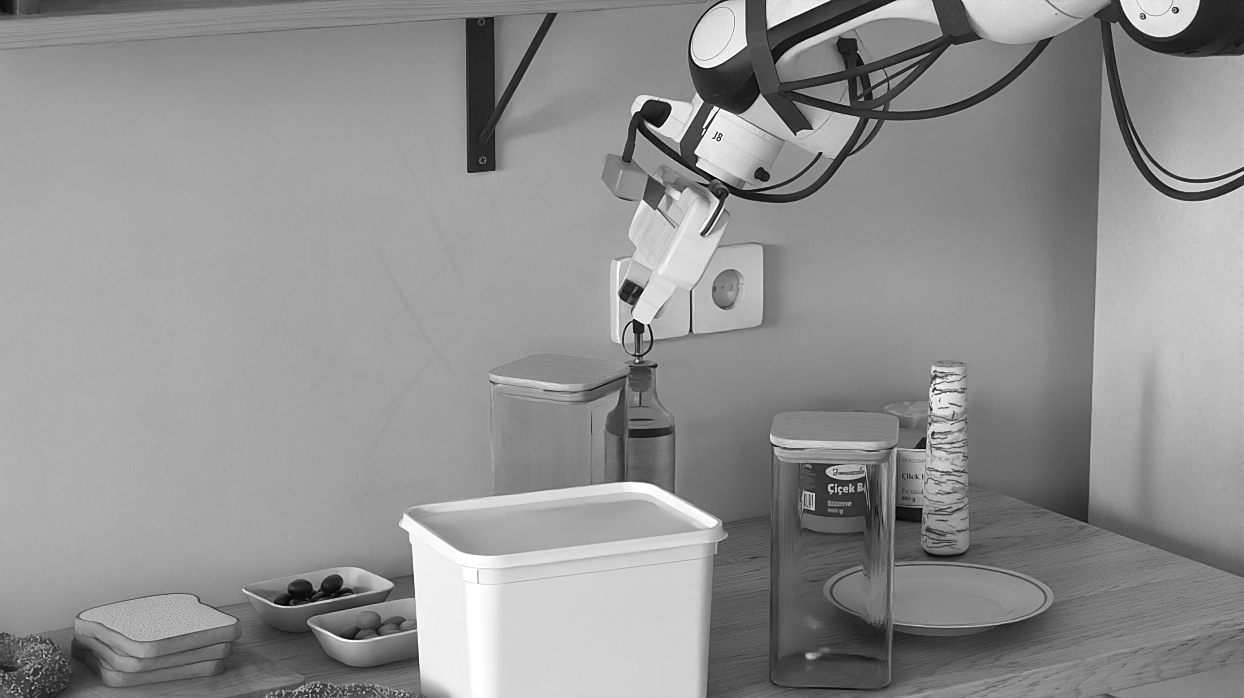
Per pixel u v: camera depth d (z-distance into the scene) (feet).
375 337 9.222
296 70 8.931
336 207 9.077
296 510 9.187
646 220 9.138
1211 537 10.032
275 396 9.083
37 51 8.511
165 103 8.737
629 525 8.190
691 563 8.079
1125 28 7.705
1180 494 10.137
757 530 9.897
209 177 8.848
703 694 8.198
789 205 9.920
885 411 10.001
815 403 10.115
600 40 9.444
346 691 8.064
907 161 10.134
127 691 8.152
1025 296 10.496
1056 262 10.541
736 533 9.863
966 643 8.750
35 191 8.581
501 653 7.912
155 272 8.813
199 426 8.972
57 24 7.759
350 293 9.152
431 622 8.169
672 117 8.934
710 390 9.888
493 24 9.218
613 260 9.601
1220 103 9.770
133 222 8.751
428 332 9.313
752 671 8.509
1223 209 9.813
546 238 9.470
